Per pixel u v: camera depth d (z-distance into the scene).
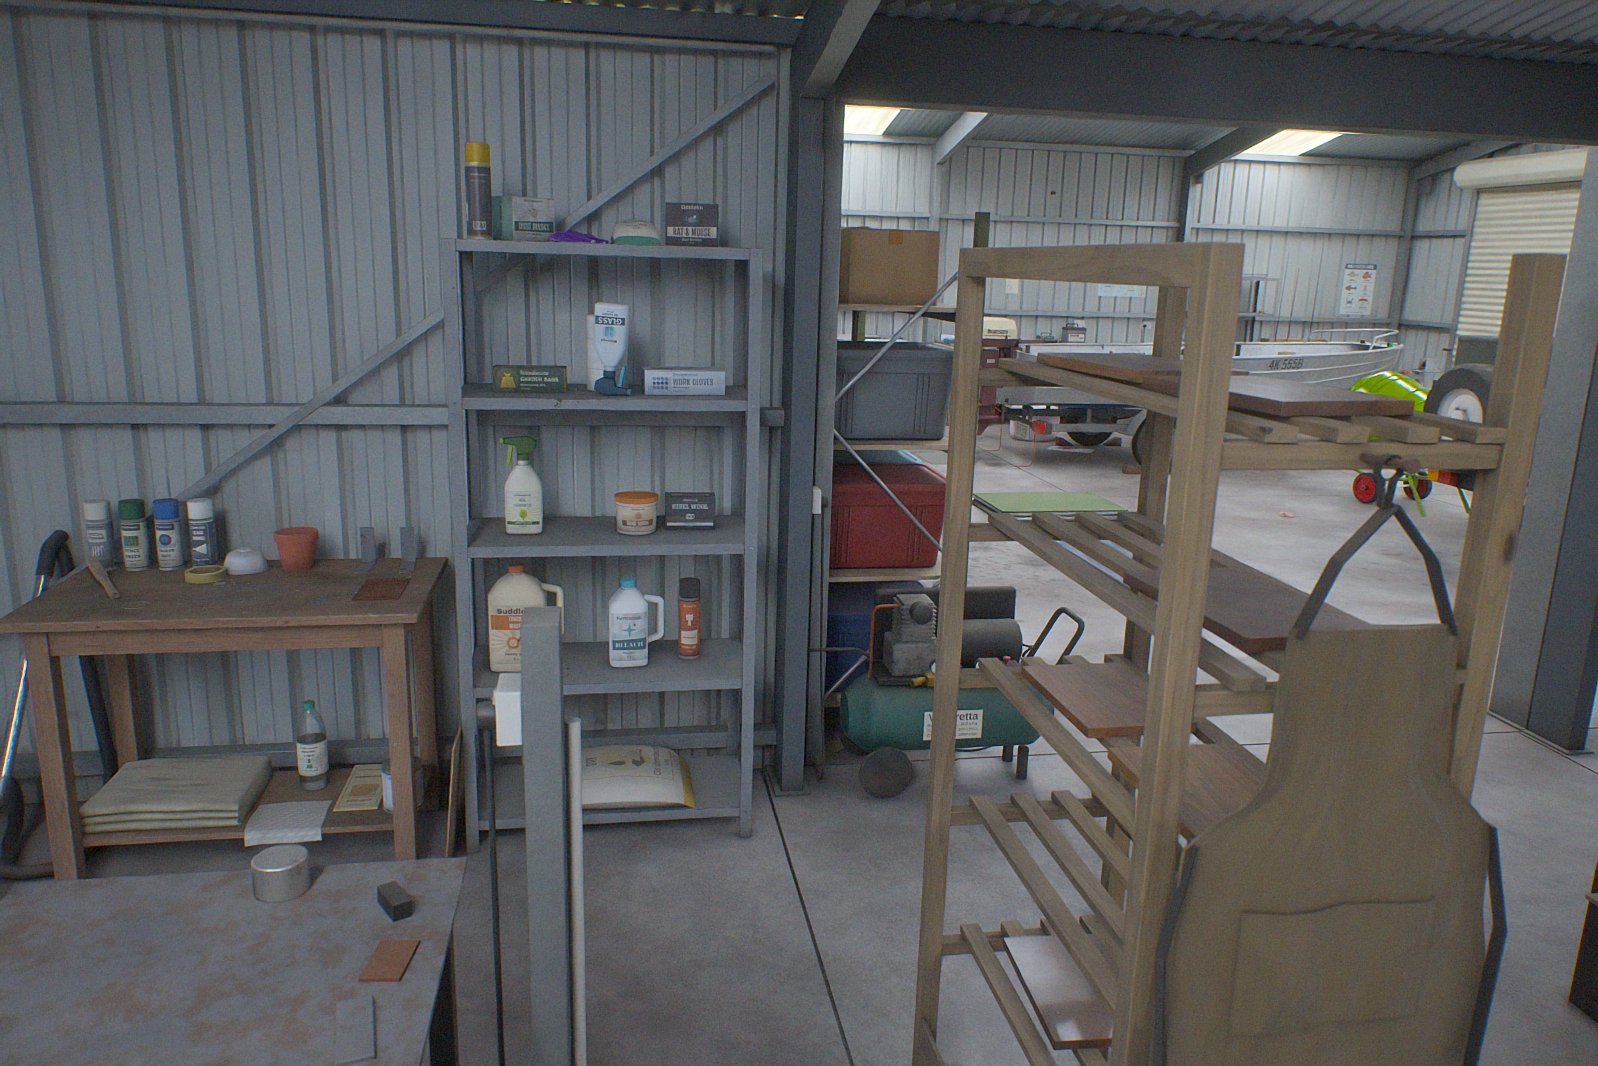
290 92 3.185
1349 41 3.573
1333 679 1.293
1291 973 1.358
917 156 12.400
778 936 2.932
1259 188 13.135
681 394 3.208
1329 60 3.601
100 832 3.031
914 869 3.278
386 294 3.349
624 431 3.561
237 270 3.268
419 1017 1.302
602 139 3.354
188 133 3.187
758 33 3.295
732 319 3.539
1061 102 3.486
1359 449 1.295
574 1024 1.622
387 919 1.490
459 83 3.277
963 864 3.313
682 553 3.203
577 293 3.442
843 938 2.932
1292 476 9.942
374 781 3.365
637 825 3.484
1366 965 1.390
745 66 3.376
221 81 3.151
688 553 3.206
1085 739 4.224
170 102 3.140
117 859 3.204
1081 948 1.813
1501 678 4.544
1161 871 1.375
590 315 3.189
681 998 2.675
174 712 3.547
